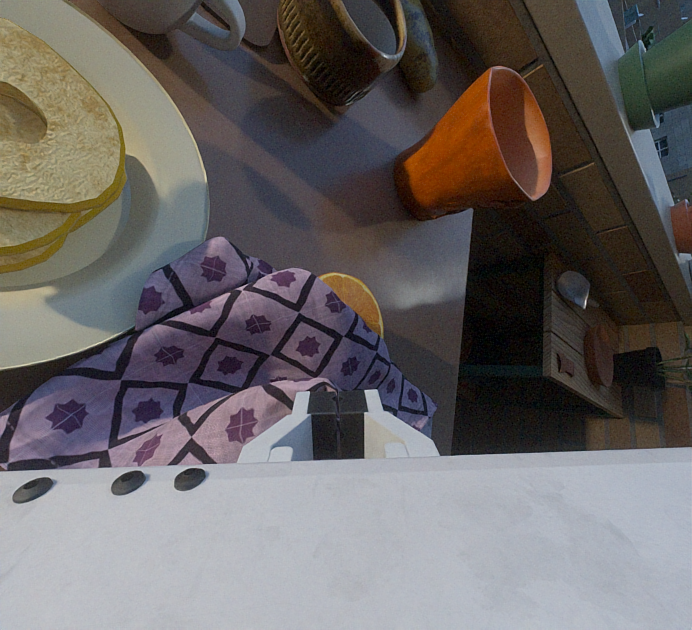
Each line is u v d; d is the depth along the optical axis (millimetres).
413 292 309
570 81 433
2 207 115
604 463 68
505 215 729
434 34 392
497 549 50
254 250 210
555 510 57
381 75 243
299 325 177
